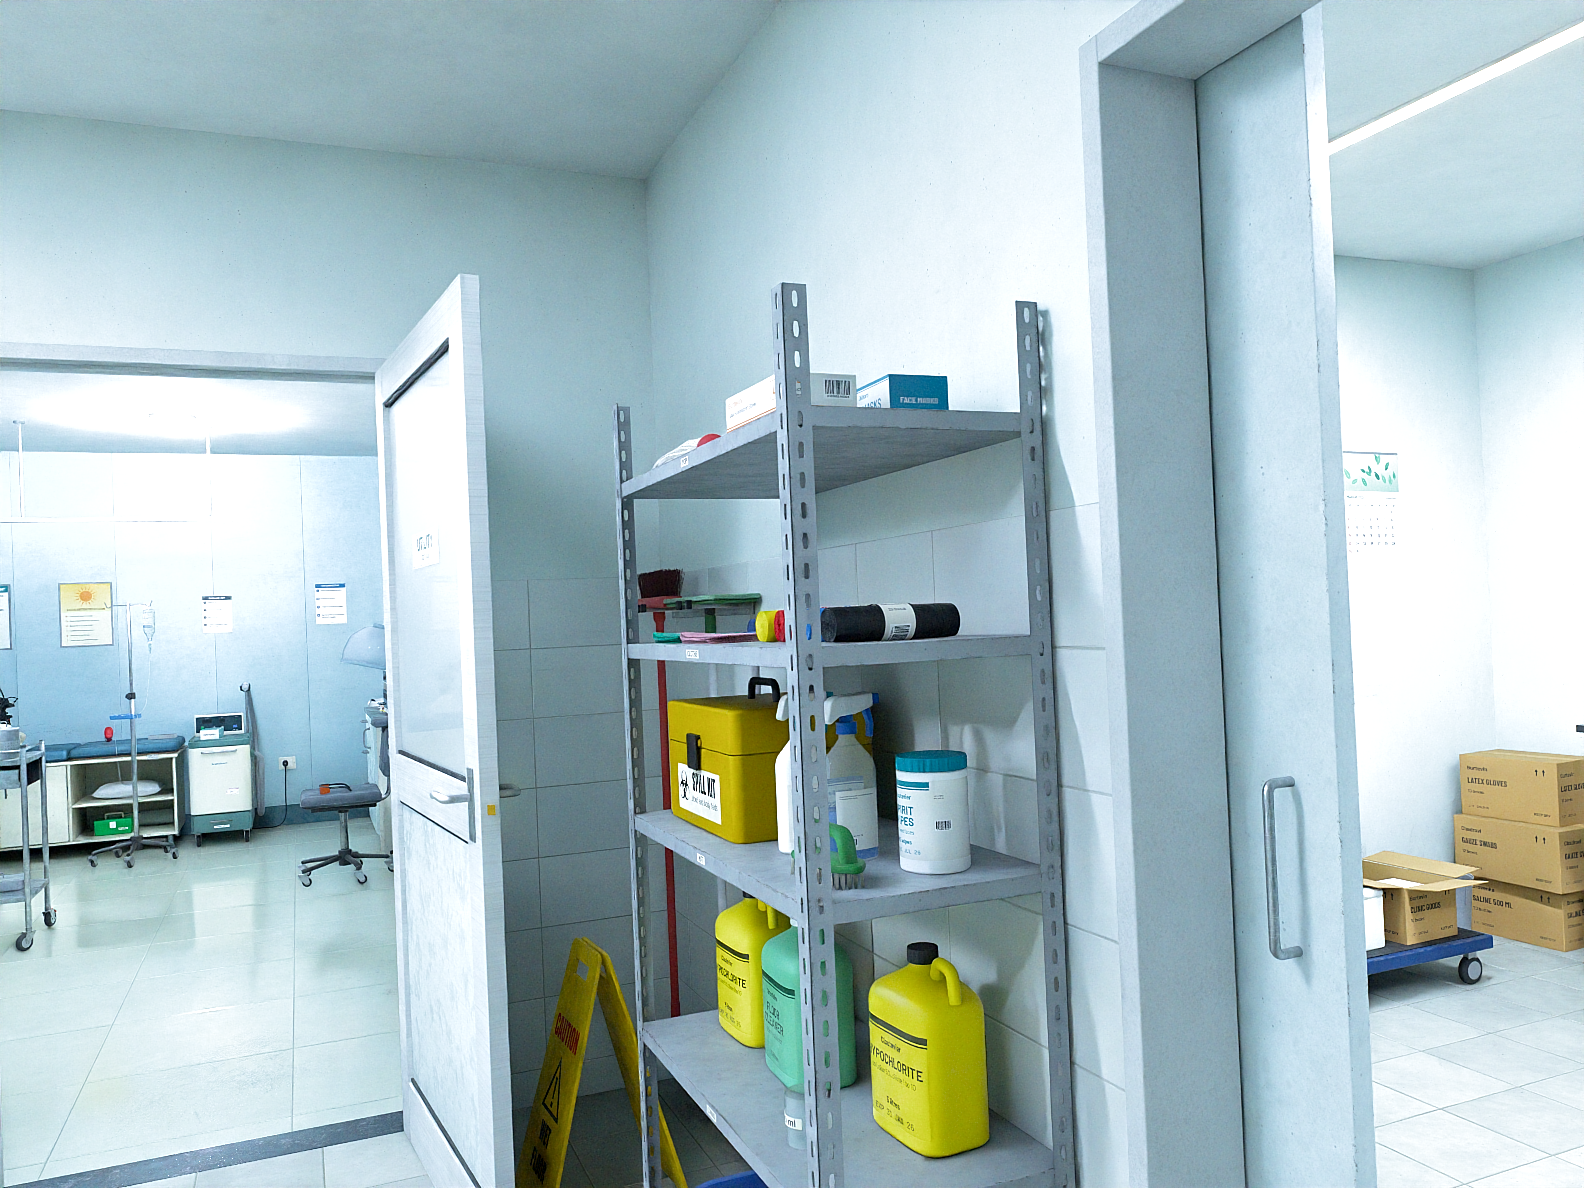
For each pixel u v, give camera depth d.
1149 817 1.567
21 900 5.316
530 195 3.420
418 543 2.864
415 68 2.795
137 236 3.024
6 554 7.937
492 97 2.965
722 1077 2.059
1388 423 4.741
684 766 2.223
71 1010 4.407
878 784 2.241
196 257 3.076
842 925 2.414
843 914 1.557
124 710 8.183
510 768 3.350
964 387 1.917
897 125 2.094
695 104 3.054
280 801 8.553
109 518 7.075
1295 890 1.526
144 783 7.868
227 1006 4.377
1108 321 1.564
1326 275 1.473
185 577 8.352
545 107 3.035
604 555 3.477
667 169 3.347
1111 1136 1.621
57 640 8.038
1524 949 4.405
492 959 2.347
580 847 3.421
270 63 2.741
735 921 2.238
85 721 8.090
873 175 2.185
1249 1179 1.619
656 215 3.461
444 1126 2.804
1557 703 4.691
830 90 2.343
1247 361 1.571
